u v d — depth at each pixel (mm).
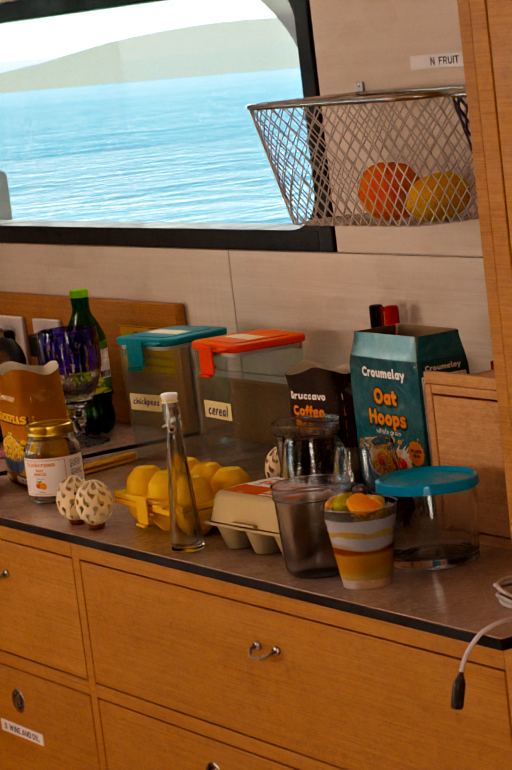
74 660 2728
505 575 2234
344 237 2901
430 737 2148
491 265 1941
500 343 1951
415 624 2109
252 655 2352
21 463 2951
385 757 2217
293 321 3033
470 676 2077
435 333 2522
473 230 2684
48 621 2766
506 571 2249
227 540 2471
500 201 1915
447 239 2728
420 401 2519
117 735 2673
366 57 2792
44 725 2830
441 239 2738
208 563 2417
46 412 2934
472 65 1912
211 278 3181
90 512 2633
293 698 2336
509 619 2037
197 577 2450
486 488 2352
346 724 2263
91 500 2630
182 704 2530
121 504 2789
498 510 2342
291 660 2325
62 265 3530
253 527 2404
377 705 2211
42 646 2793
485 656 2053
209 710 2483
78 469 2842
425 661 2131
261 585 2319
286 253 3016
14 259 3659
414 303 2806
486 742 2076
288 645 2324
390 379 2560
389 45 2750
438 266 2753
